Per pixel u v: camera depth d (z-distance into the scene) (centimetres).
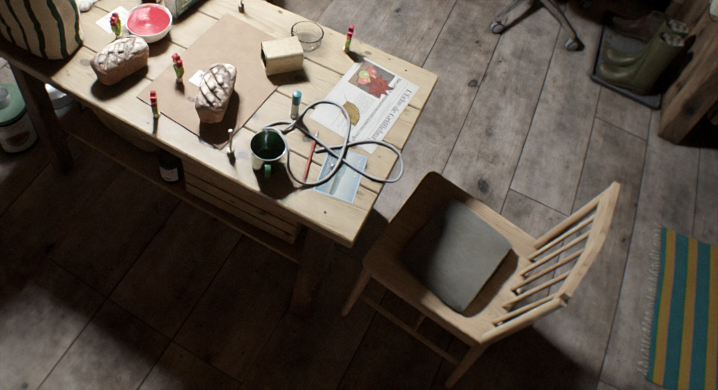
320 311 206.8
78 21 172.6
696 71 237.7
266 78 171.8
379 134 160.4
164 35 177.3
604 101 269.5
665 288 208.1
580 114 264.3
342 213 145.3
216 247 222.1
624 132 257.8
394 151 157.0
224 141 157.8
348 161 154.8
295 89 169.9
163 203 233.5
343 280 214.3
